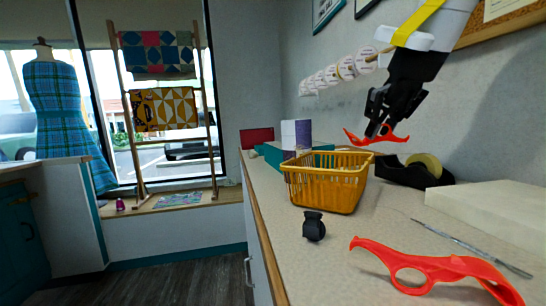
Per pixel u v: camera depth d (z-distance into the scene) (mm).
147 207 1650
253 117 2037
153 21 1814
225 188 1990
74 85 1538
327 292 197
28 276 1245
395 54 348
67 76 1497
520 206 274
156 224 1599
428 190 354
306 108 1411
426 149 560
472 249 238
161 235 1621
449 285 196
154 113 1641
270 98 2030
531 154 363
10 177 1289
